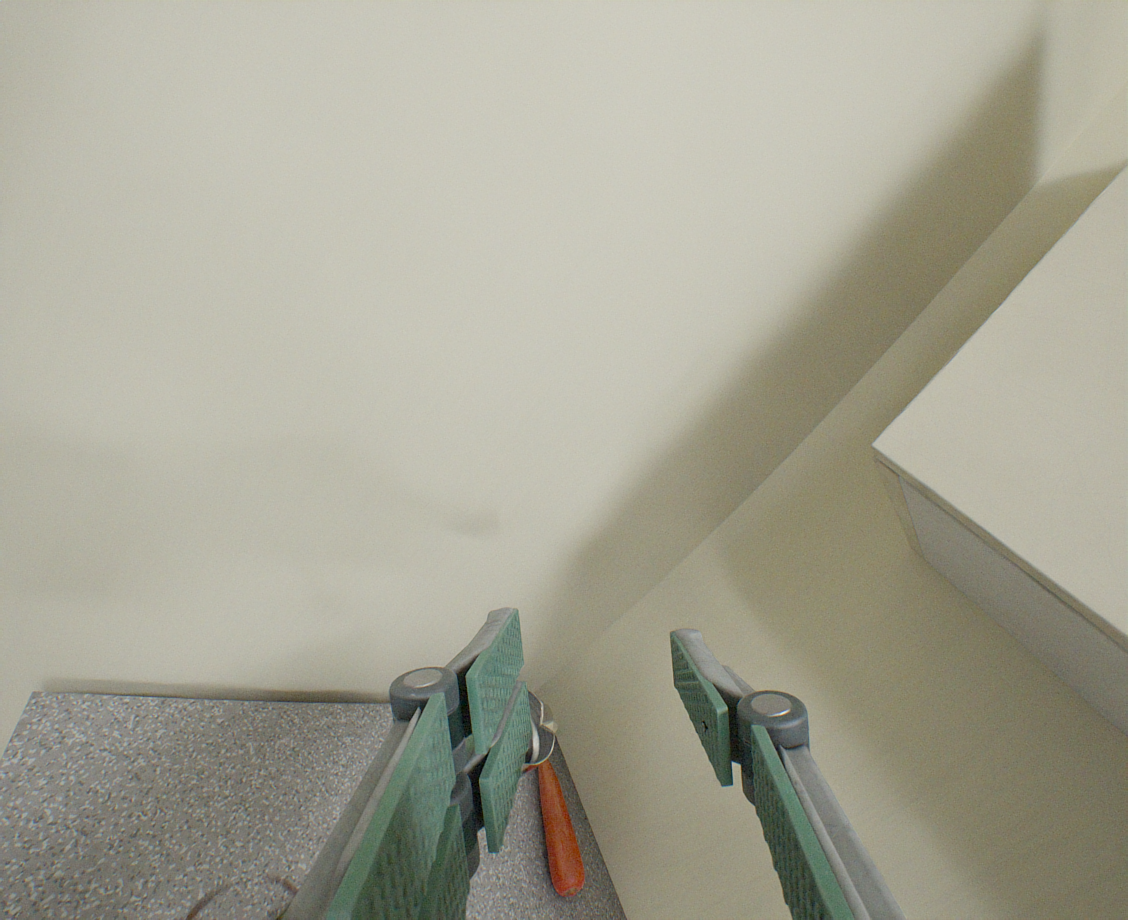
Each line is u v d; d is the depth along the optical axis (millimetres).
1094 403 151
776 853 82
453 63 193
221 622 337
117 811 259
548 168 242
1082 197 406
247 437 260
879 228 379
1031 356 172
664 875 441
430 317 267
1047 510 151
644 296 322
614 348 339
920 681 369
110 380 207
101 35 137
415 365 282
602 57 216
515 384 322
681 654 162
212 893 261
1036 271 180
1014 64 326
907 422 201
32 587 249
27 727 257
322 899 54
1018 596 199
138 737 300
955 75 309
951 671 355
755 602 510
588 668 631
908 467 193
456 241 247
